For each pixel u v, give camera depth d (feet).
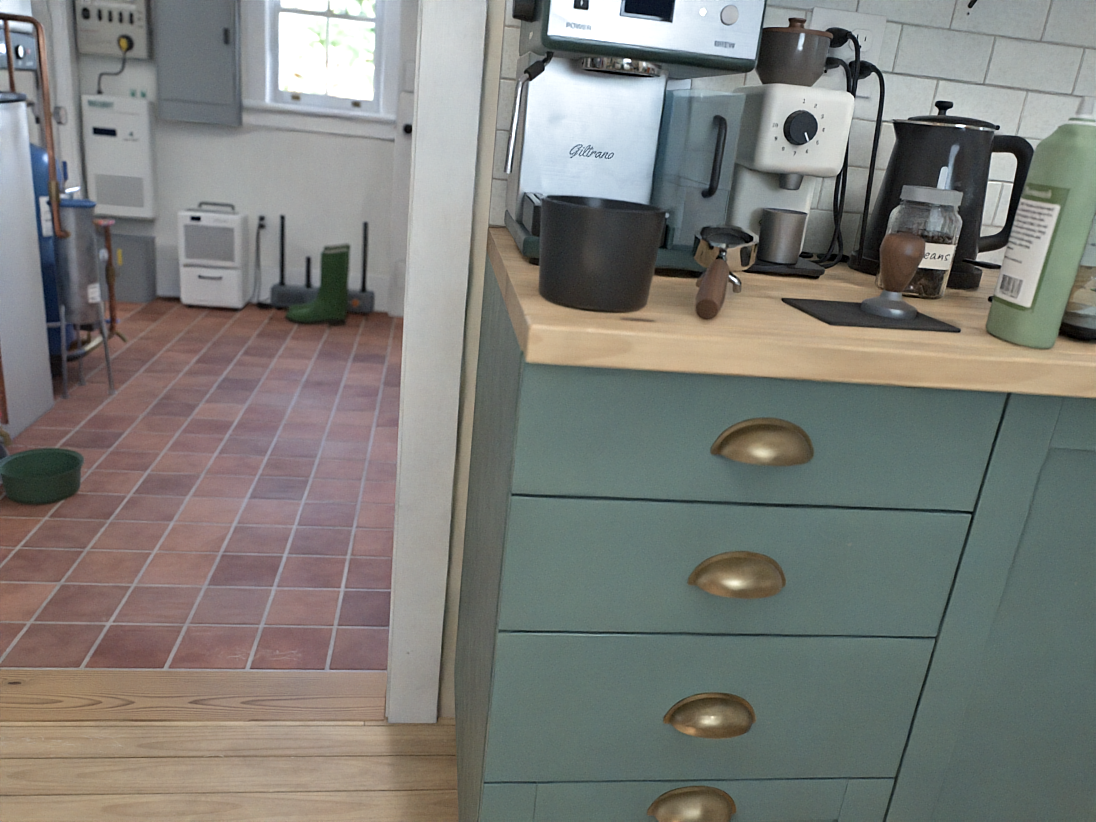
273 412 9.824
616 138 3.545
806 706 3.057
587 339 2.408
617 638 2.857
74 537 6.780
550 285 2.636
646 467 2.655
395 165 13.834
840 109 3.502
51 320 9.806
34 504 7.219
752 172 3.789
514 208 3.633
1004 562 2.951
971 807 3.369
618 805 3.105
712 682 2.969
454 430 4.542
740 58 3.131
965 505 2.851
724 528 2.764
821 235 4.468
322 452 8.878
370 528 7.433
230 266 13.701
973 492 2.837
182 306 13.939
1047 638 3.124
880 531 2.844
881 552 2.873
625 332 2.418
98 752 4.678
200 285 13.731
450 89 3.968
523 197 3.579
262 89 13.597
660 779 3.089
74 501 7.339
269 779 4.620
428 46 3.895
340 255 13.353
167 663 5.452
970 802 3.359
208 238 13.505
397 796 4.597
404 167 13.857
